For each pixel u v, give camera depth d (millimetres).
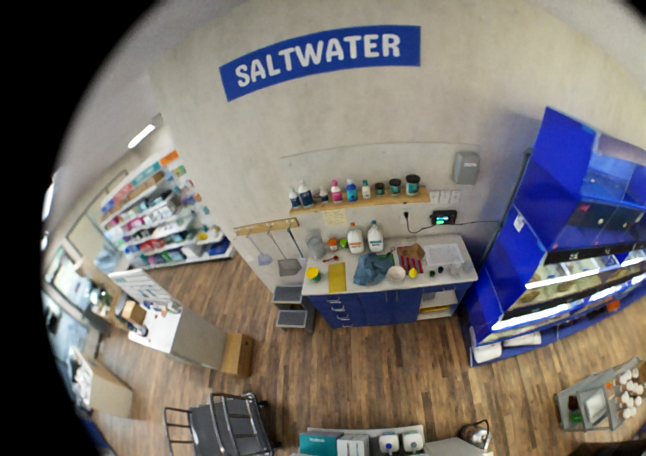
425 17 521
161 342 1007
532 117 938
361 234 1539
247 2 273
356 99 876
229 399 1291
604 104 701
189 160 881
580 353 1714
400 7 475
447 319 2186
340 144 1078
